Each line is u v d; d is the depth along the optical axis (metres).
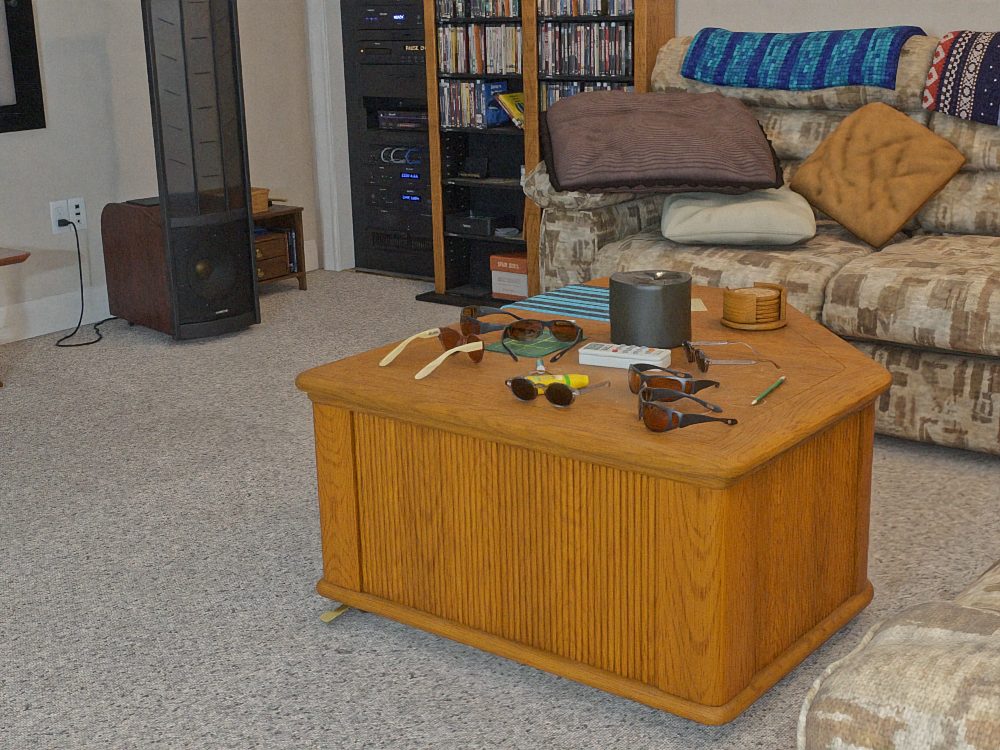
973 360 3.277
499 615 2.338
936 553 2.802
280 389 4.106
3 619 2.629
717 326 2.730
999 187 3.679
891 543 2.858
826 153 3.771
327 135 5.684
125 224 4.730
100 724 2.238
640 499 2.102
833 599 2.400
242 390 4.107
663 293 2.536
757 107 4.118
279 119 5.616
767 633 2.209
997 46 3.656
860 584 2.469
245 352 4.544
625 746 2.127
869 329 3.349
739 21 4.455
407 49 5.436
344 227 5.812
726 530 2.028
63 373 4.354
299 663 2.422
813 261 3.527
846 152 3.744
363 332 4.763
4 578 2.817
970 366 3.274
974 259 3.451
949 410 3.312
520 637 2.323
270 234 5.337
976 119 3.682
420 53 5.402
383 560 2.486
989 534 2.889
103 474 3.416
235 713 2.259
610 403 2.249
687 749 2.113
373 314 5.025
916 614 1.107
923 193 3.638
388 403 2.338
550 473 2.198
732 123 3.808
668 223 3.690
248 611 2.632
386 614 2.480
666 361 2.440
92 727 2.229
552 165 3.774
